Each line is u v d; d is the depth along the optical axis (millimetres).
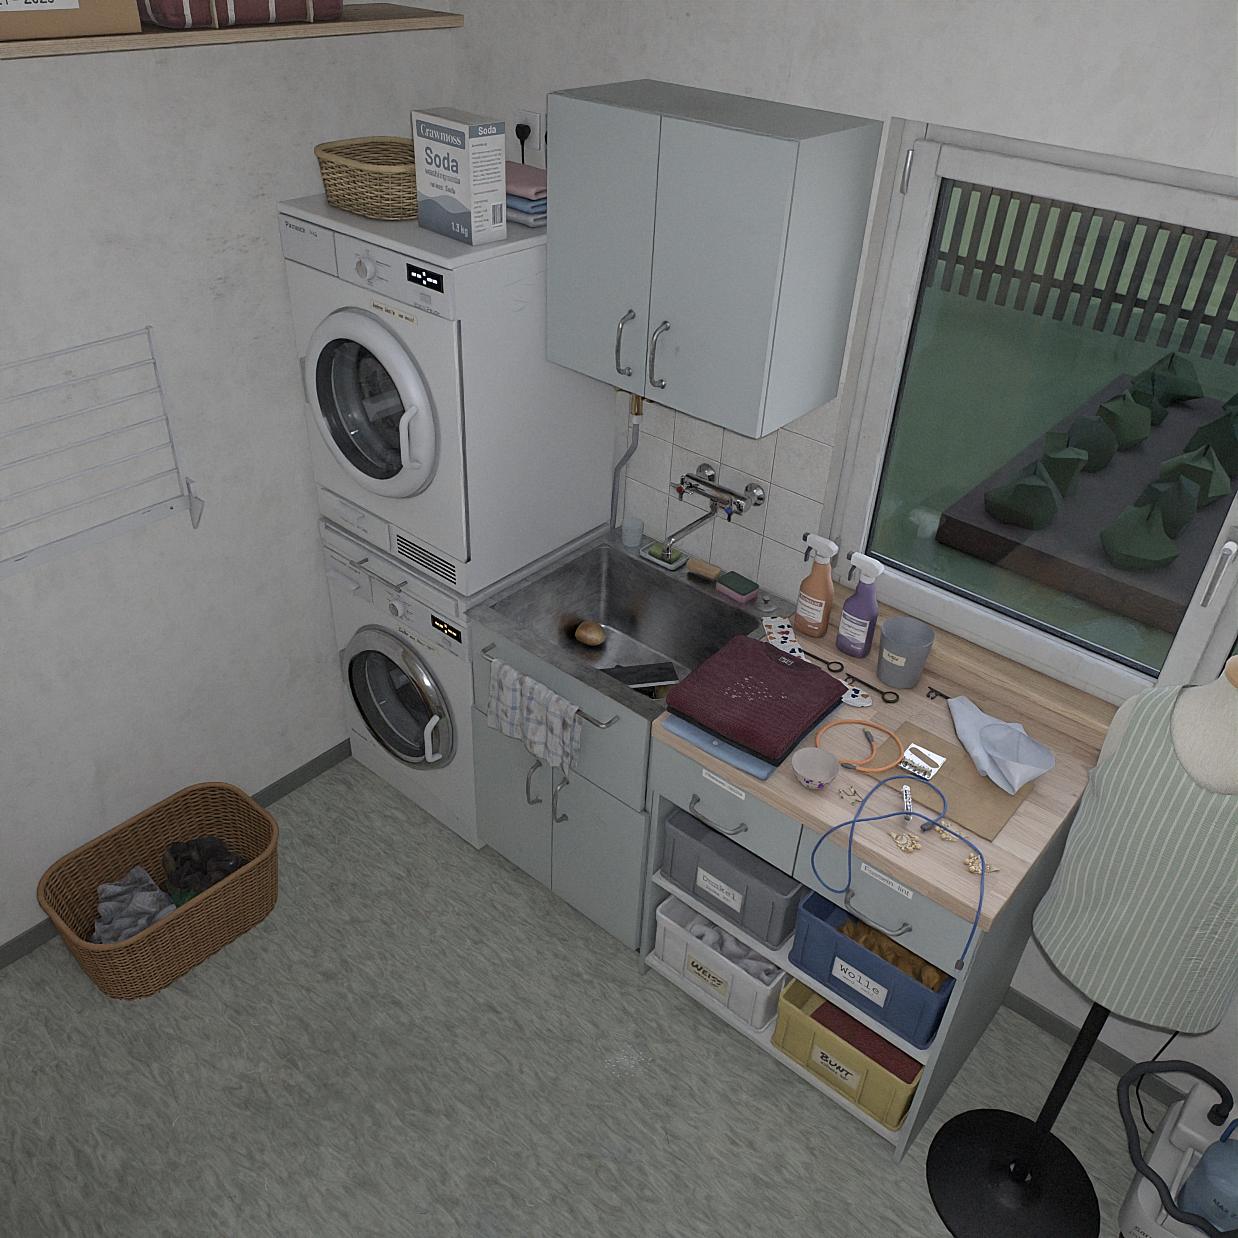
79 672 2584
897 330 2247
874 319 2295
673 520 2865
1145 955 1754
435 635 2781
